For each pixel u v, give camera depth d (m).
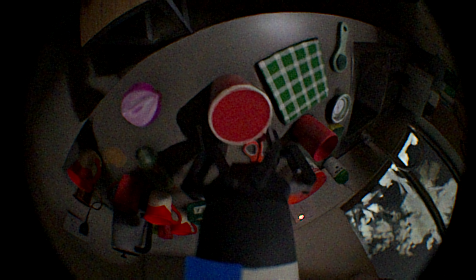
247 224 0.059
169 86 0.185
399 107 0.560
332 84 0.270
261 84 0.230
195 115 0.231
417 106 0.306
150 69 0.156
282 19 0.160
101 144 0.184
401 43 0.201
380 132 0.525
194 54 0.168
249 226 0.059
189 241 0.437
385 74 0.325
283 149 0.146
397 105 0.562
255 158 0.331
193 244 0.423
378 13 0.619
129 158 0.235
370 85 0.454
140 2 0.120
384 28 0.803
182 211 0.412
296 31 0.178
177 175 0.309
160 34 0.638
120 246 0.161
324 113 0.323
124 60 0.625
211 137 0.270
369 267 0.123
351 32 0.184
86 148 0.156
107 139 0.186
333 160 0.457
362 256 0.180
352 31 0.182
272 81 0.222
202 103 0.222
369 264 0.133
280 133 0.318
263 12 0.733
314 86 0.253
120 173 0.249
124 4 0.098
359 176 0.429
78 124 0.277
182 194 0.366
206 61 0.181
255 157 0.329
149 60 0.147
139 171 0.266
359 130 0.461
